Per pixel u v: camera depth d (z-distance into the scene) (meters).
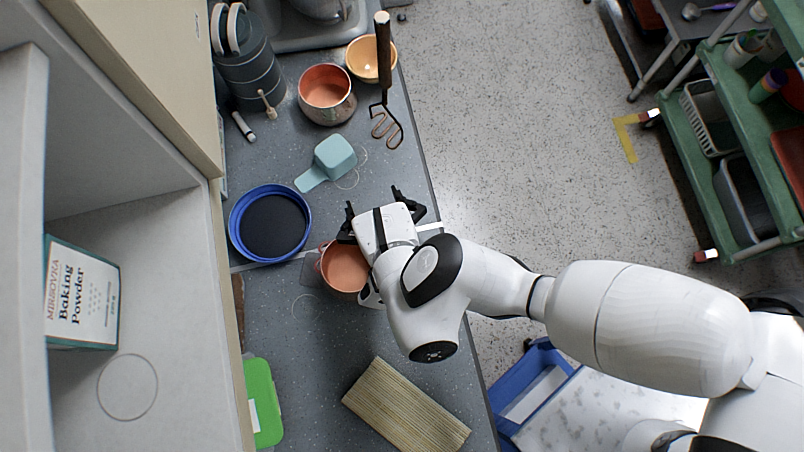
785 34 1.299
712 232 1.855
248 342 0.986
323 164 1.054
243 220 1.058
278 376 0.968
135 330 0.436
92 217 0.467
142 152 0.396
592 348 0.419
